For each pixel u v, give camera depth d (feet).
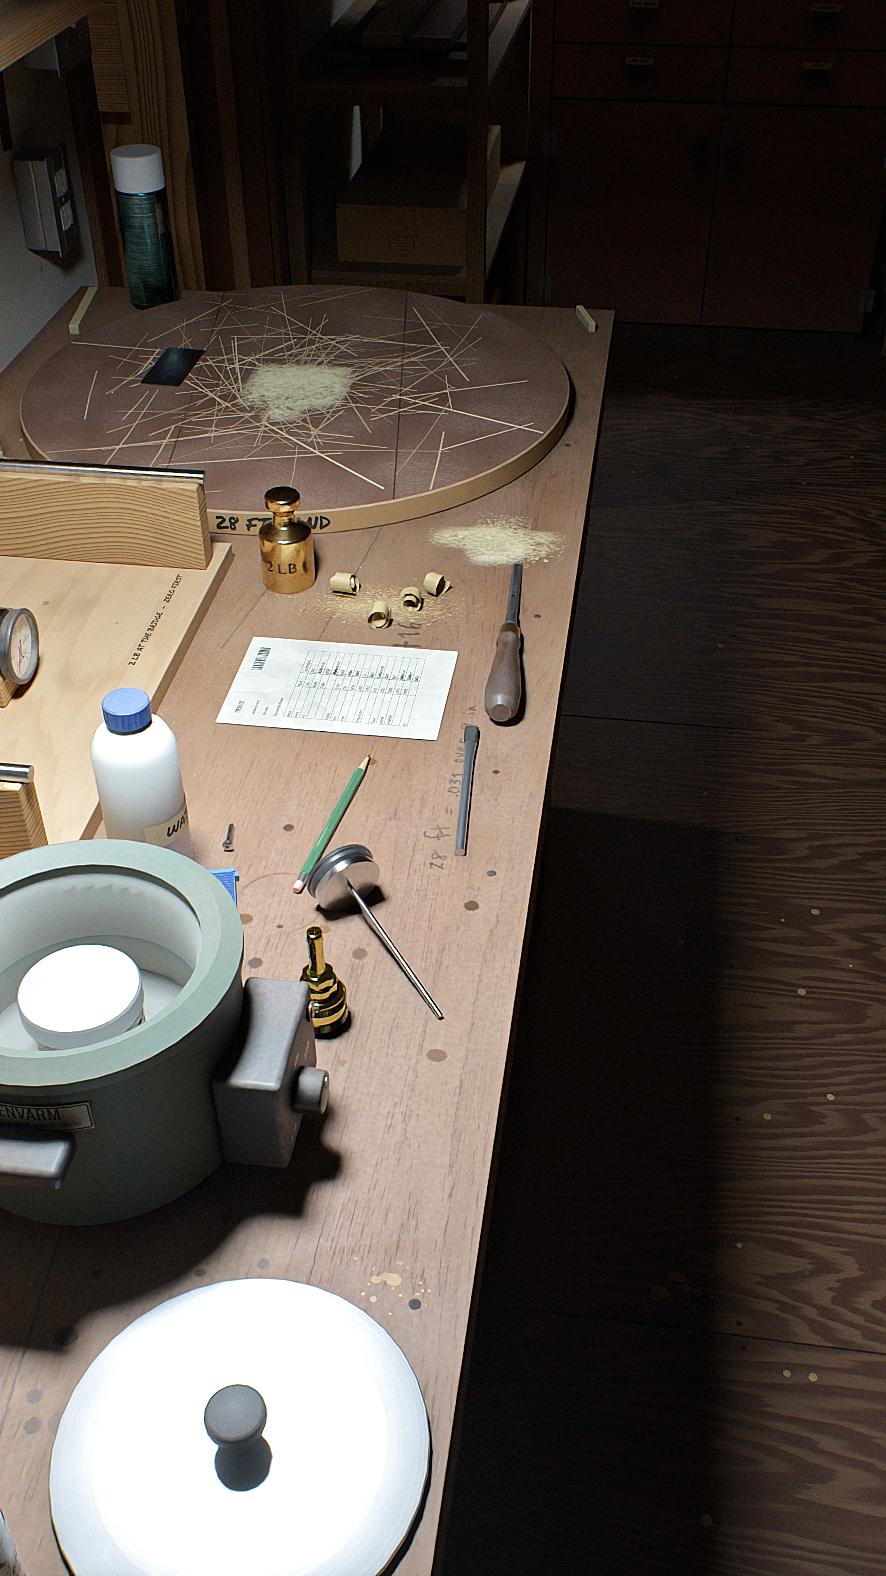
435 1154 2.773
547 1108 6.567
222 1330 2.457
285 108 9.237
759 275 12.659
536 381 5.320
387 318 5.807
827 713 8.877
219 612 4.267
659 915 7.525
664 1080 6.687
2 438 5.169
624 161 12.236
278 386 5.325
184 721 3.853
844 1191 6.214
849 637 9.523
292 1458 2.279
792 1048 6.829
